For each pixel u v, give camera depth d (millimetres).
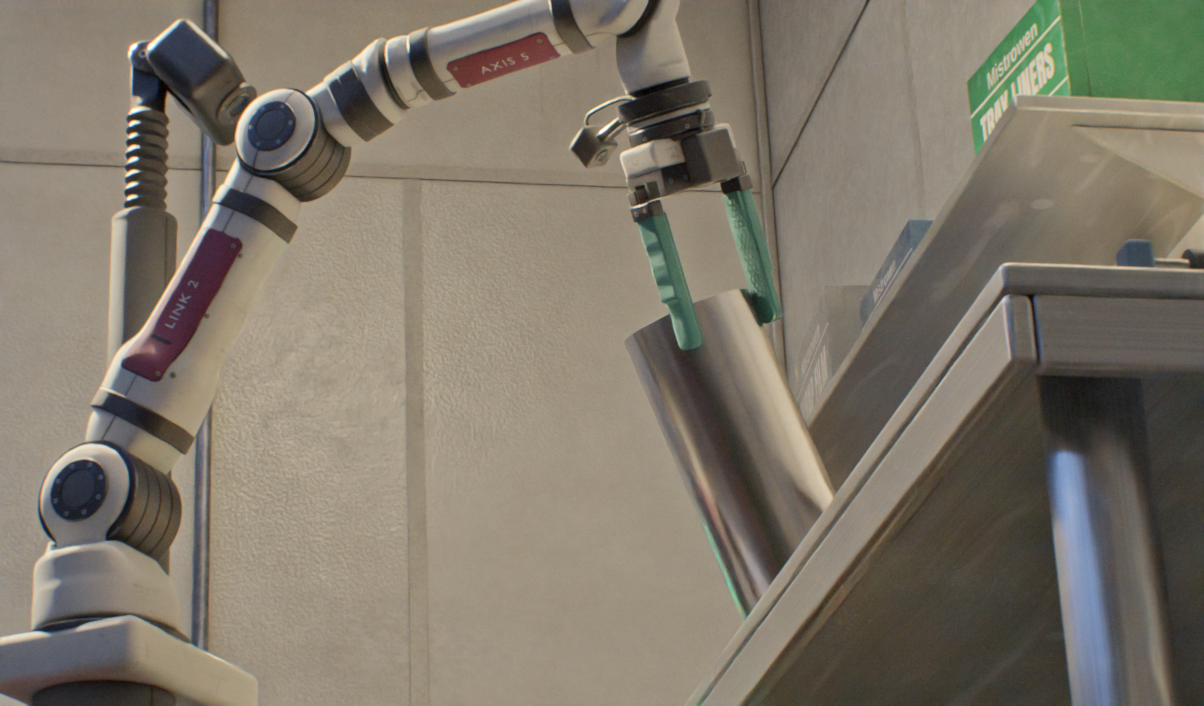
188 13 4381
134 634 1831
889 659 1501
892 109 3740
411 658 4014
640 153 1905
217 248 1961
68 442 4054
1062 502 1058
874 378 2891
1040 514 1286
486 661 4035
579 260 4331
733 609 4140
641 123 1912
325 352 4187
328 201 4292
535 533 4131
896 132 3717
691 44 4530
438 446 4159
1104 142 2367
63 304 4141
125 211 2133
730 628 4127
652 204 1897
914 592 1390
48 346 4109
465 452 4163
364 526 4085
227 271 1953
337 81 1976
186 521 4038
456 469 4149
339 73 1978
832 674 1524
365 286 4244
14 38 4306
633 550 4149
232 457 4091
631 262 4346
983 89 2566
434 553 4089
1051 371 1038
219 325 1952
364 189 4312
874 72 3838
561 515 4150
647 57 1910
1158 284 1055
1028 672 1538
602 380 4254
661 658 4087
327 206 4288
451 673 4018
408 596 4054
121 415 1930
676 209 4400
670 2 1914
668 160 1901
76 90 4289
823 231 4096
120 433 1928
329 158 1982
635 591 4123
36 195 4205
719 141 1907
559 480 4173
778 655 1385
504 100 4423
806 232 4200
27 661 1852
